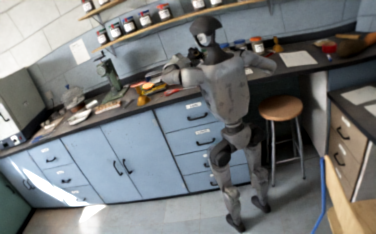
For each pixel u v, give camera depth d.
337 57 1.130
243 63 0.937
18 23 1.635
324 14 1.401
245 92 0.988
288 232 1.313
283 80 1.787
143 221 1.839
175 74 0.954
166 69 1.065
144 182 1.784
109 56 1.810
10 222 1.987
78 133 1.564
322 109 1.355
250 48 1.652
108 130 1.524
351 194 1.064
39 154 1.747
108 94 1.845
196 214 1.733
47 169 1.846
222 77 0.901
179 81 0.941
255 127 1.166
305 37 1.515
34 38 1.711
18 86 1.722
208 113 1.386
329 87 1.176
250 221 1.510
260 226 1.444
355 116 0.898
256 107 1.971
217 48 0.883
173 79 0.977
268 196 1.627
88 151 1.655
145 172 1.718
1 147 1.854
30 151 1.741
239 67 0.918
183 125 1.452
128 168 1.712
